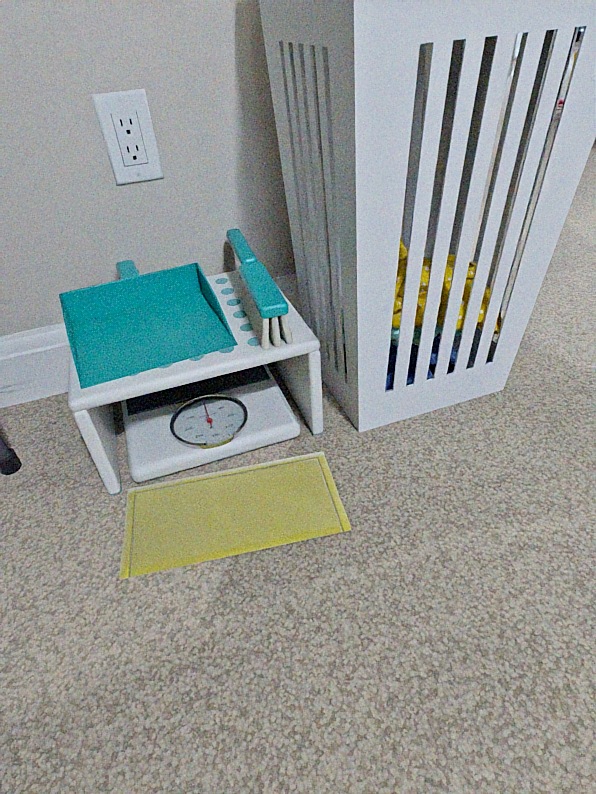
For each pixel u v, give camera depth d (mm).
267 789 421
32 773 440
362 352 652
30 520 661
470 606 534
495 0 439
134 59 651
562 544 585
